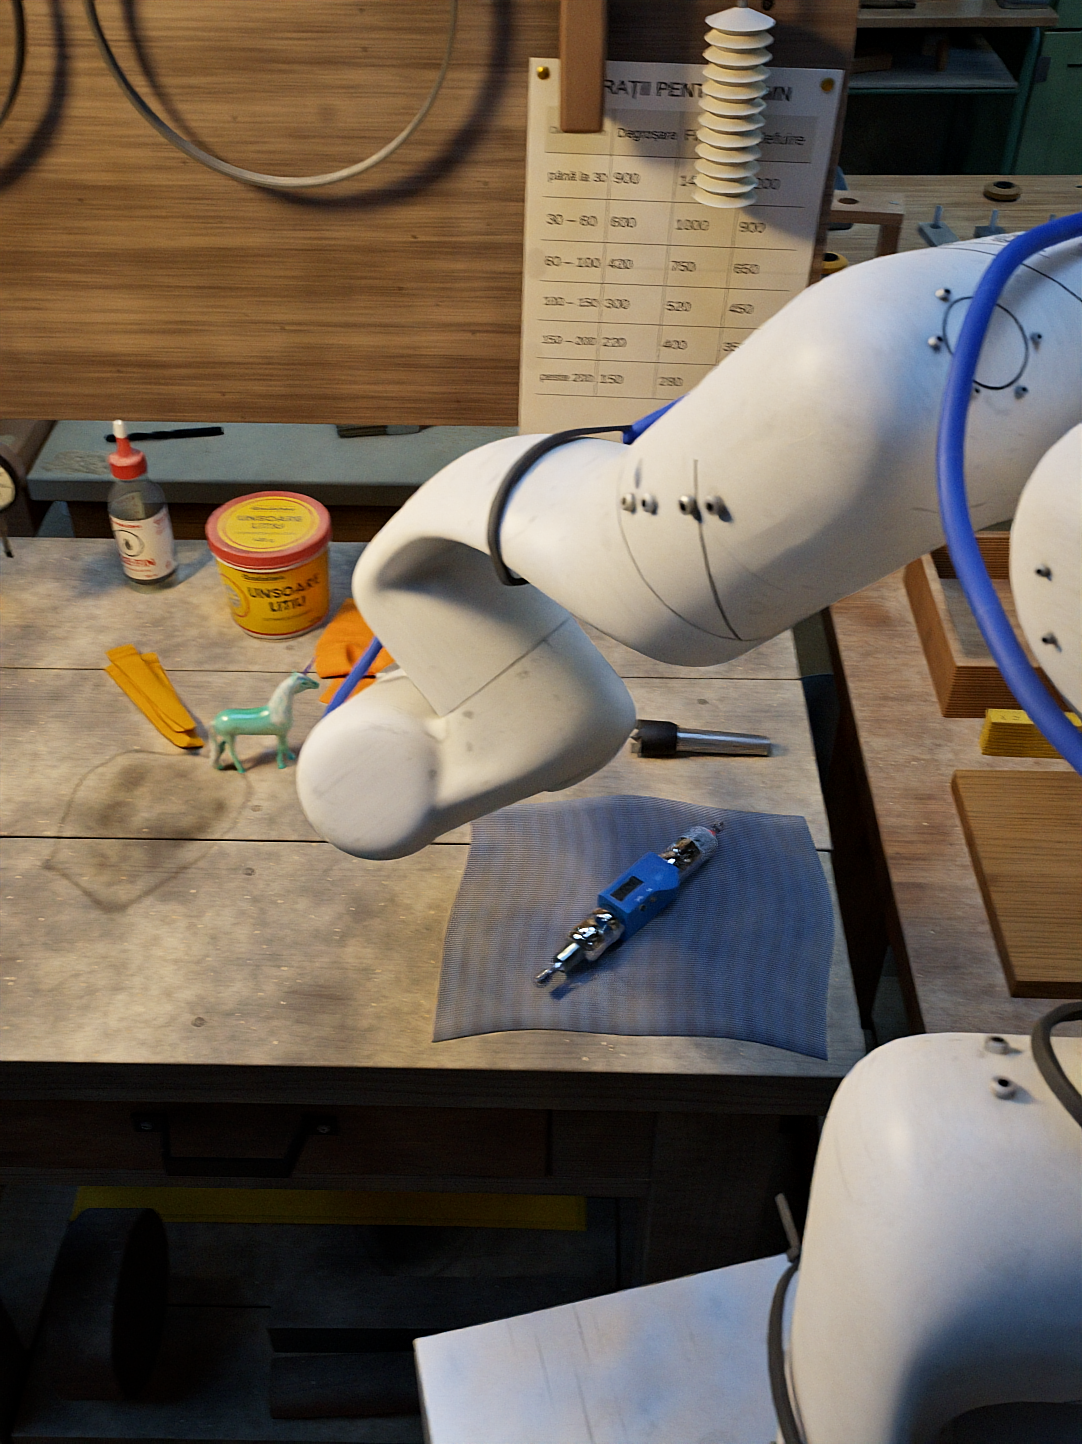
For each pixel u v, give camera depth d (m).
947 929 0.973
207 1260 1.409
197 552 1.233
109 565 1.218
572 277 1.052
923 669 1.187
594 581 0.489
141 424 1.461
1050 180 1.743
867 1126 0.377
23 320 1.089
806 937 0.902
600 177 1.004
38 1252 1.416
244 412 1.135
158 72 0.967
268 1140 0.959
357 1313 1.316
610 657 1.121
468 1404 0.723
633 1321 0.755
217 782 1.013
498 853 0.958
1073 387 0.396
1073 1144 0.358
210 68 0.965
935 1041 0.393
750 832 0.973
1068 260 0.410
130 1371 1.261
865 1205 0.369
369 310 1.075
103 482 1.384
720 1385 0.730
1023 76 2.866
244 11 0.941
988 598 0.338
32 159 1.008
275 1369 1.279
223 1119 0.944
